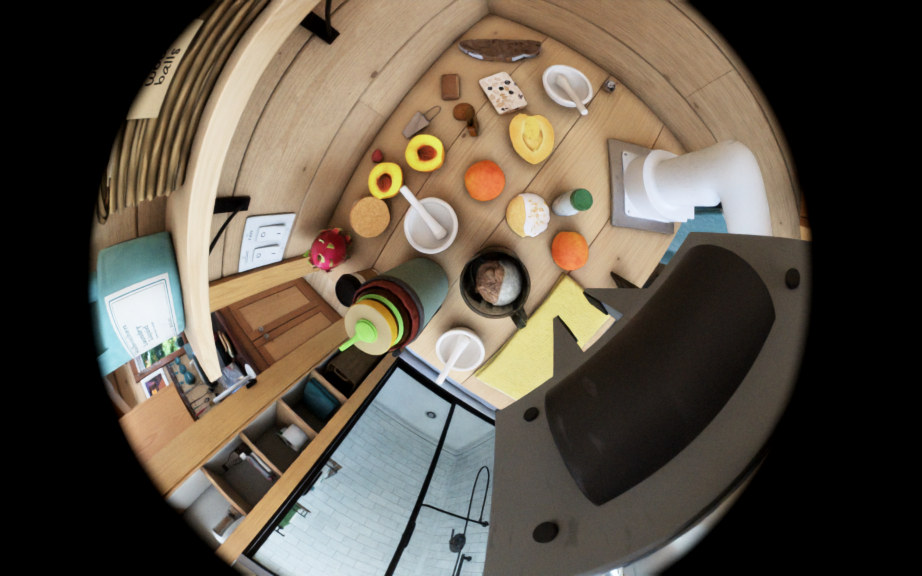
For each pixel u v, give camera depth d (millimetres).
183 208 71
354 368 1263
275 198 295
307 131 261
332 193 435
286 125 217
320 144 307
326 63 184
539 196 376
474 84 347
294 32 102
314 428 1047
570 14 168
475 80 344
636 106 271
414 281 327
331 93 239
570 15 171
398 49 254
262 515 244
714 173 107
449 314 478
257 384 685
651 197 257
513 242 415
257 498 416
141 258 52
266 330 1080
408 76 336
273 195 287
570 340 123
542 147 327
